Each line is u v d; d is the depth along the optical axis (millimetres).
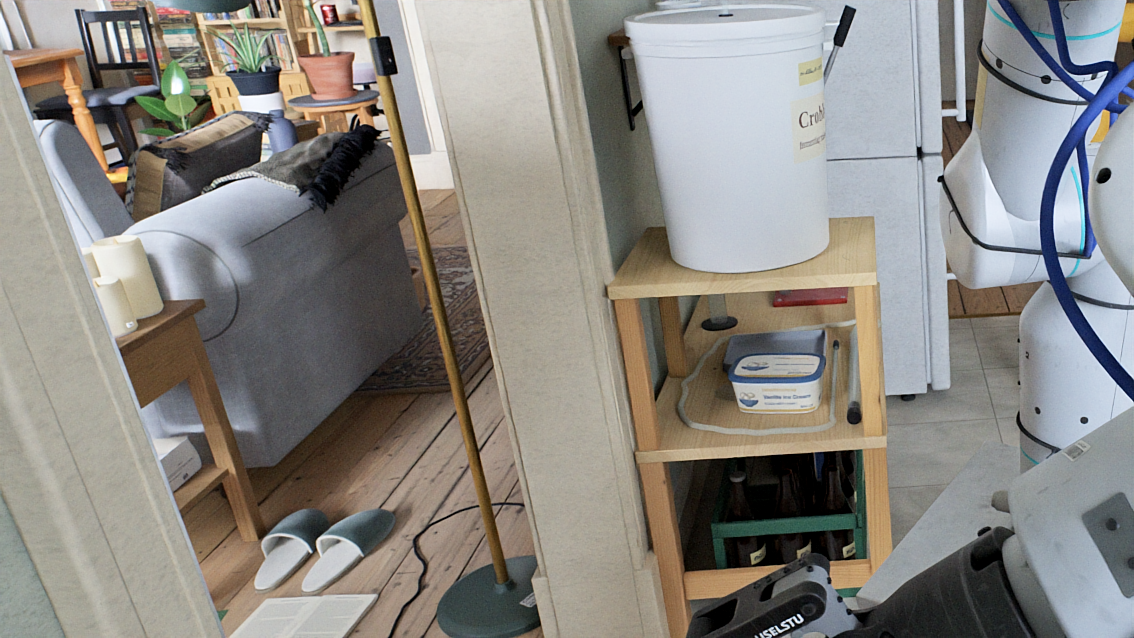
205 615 646
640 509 1755
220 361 2200
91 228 2114
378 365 2813
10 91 523
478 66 1407
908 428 2591
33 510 524
